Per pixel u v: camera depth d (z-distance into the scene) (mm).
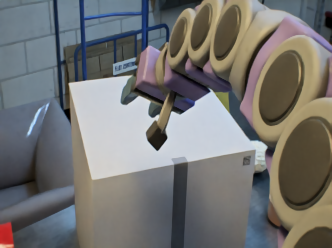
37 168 2095
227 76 476
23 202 1699
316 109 322
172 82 631
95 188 876
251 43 430
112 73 3633
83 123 1021
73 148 1202
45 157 2056
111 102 1099
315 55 345
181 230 986
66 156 1969
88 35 3496
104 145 957
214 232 1019
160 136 648
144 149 952
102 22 3537
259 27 434
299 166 315
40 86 3388
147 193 920
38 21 3219
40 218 1699
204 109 1092
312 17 4018
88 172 915
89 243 1010
